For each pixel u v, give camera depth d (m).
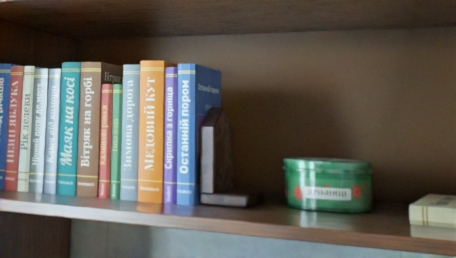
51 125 1.082
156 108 1.002
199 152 0.990
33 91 1.108
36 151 1.084
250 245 1.206
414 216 0.823
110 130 1.037
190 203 0.957
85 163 1.040
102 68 1.066
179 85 0.998
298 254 1.167
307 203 0.941
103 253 1.330
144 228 1.301
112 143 1.031
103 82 1.067
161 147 0.991
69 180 1.046
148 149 0.996
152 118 1.002
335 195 0.926
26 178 1.086
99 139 1.043
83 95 1.063
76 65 1.079
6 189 1.096
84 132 1.050
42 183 1.069
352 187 0.929
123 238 1.317
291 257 1.171
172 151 0.982
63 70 1.089
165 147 0.990
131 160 1.008
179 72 1.002
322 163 0.937
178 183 0.972
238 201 0.943
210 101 1.048
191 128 0.977
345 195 0.926
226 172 1.019
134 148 1.010
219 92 1.092
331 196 0.927
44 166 1.076
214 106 1.065
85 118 1.054
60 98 1.087
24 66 1.128
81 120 1.058
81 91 1.069
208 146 0.976
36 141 1.088
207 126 0.983
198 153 0.986
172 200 0.970
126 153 1.014
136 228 1.308
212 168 0.968
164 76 1.013
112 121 1.039
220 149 1.000
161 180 0.982
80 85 1.073
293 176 0.967
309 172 0.946
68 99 1.073
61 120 1.074
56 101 1.085
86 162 1.039
